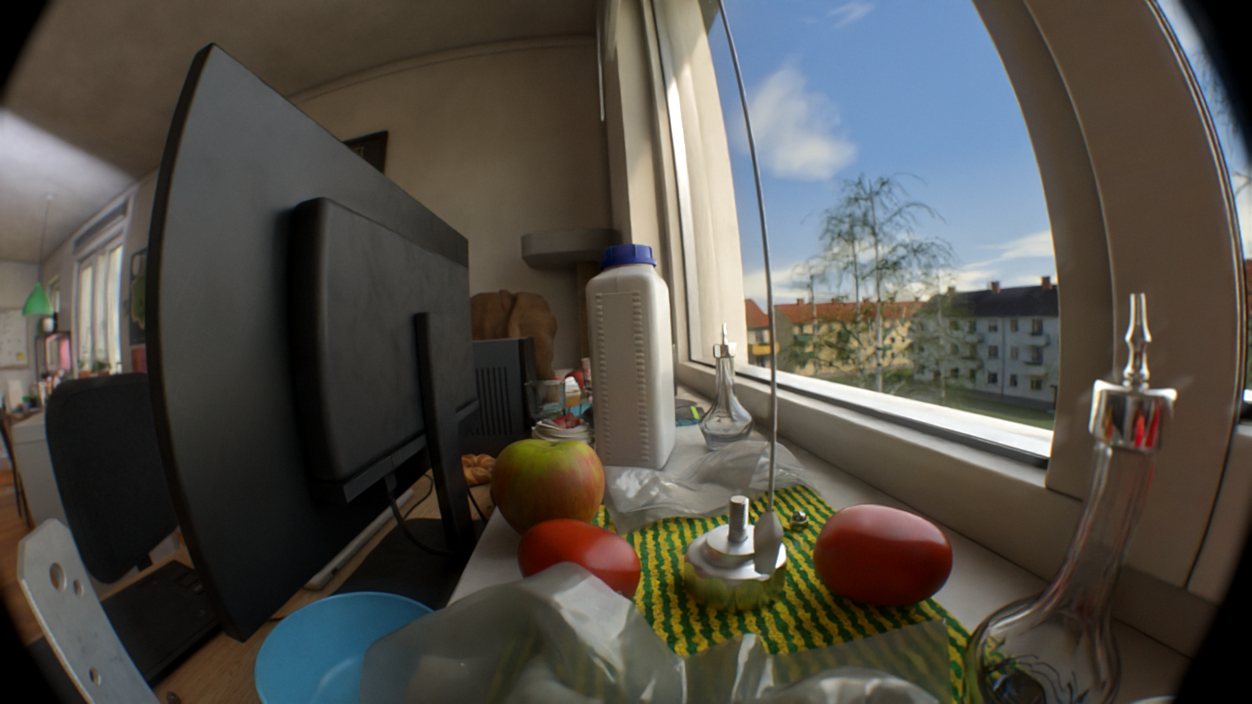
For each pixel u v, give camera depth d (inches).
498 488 8.62
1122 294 2.32
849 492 10.24
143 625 4.37
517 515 8.30
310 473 7.86
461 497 14.71
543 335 41.14
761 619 5.55
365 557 14.51
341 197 9.82
